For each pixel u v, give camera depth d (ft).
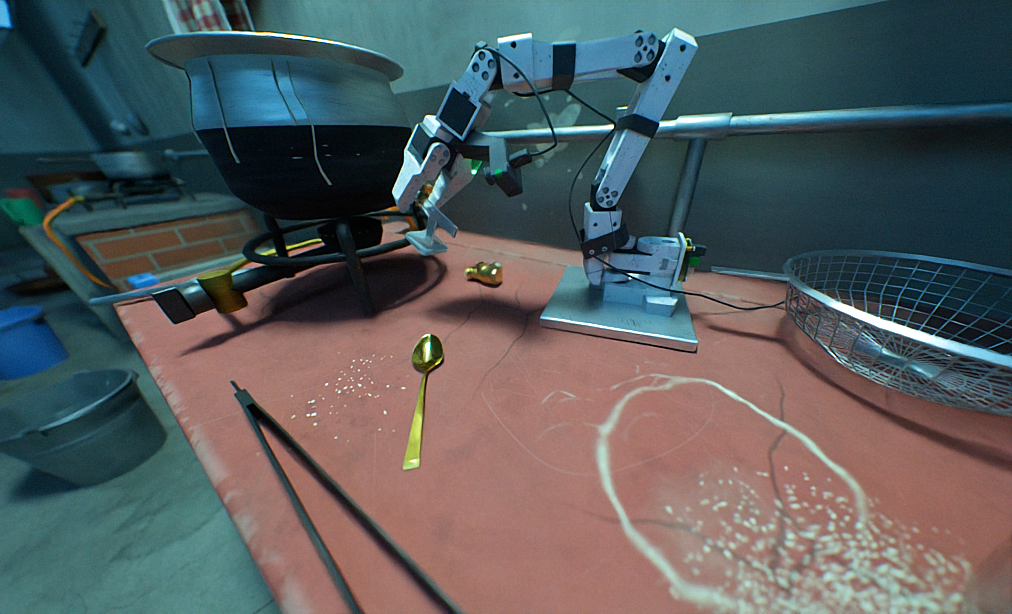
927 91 0.937
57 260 4.723
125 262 3.975
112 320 5.324
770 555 0.484
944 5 0.860
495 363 0.931
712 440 0.670
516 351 0.980
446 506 0.568
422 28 1.798
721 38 1.132
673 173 1.412
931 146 0.978
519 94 0.924
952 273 1.073
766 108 1.148
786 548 0.491
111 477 3.109
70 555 2.544
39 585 2.372
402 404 0.797
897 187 1.055
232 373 0.935
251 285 1.124
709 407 0.751
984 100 0.848
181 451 3.400
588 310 1.109
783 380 0.823
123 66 5.364
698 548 0.496
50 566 2.480
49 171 11.862
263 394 0.849
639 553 0.493
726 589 0.450
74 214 4.002
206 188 5.865
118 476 3.146
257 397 0.839
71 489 3.055
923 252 1.089
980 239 1.006
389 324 1.159
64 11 5.904
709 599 0.441
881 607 0.427
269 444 0.703
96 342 5.493
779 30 1.047
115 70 5.751
